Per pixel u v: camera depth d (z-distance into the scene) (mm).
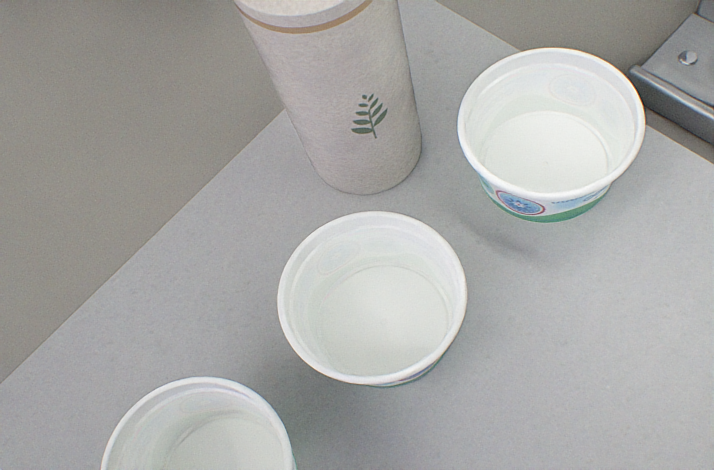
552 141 395
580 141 393
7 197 438
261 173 417
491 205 390
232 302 393
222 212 412
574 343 359
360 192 399
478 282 377
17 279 418
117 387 386
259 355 381
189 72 449
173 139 435
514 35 424
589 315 363
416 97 419
